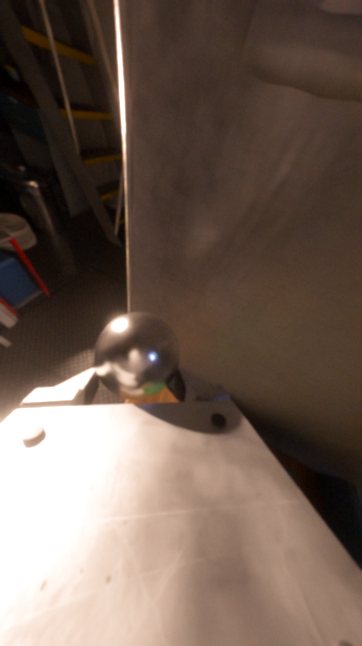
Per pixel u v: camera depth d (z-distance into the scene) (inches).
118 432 2.34
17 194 58.86
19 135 67.12
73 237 74.37
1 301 42.89
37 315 50.29
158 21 3.31
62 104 54.38
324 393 8.70
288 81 3.09
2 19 44.85
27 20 63.46
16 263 43.48
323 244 4.39
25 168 58.52
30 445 2.10
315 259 4.68
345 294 5.01
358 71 2.83
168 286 7.92
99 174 86.02
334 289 5.03
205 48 3.25
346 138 3.25
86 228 80.15
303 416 11.37
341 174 3.53
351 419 9.32
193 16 3.14
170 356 3.52
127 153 4.83
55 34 62.06
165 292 8.32
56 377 42.01
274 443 18.48
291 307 6.01
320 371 7.69
